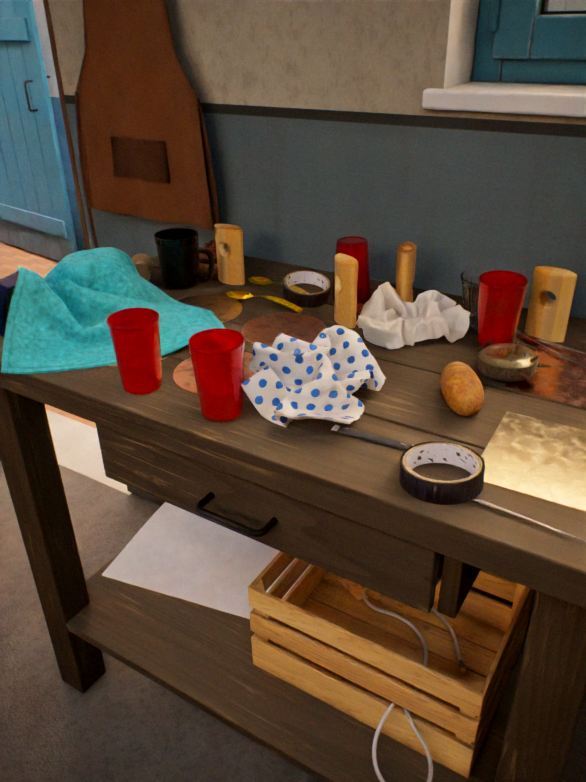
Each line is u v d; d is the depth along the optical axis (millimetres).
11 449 1178
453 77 1116
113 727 1414
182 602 1419
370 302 1098
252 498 855
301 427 851
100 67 1391
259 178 1354
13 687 1503
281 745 1139
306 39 1180
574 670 718
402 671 1056
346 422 802
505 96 1031
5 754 1367
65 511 1295
